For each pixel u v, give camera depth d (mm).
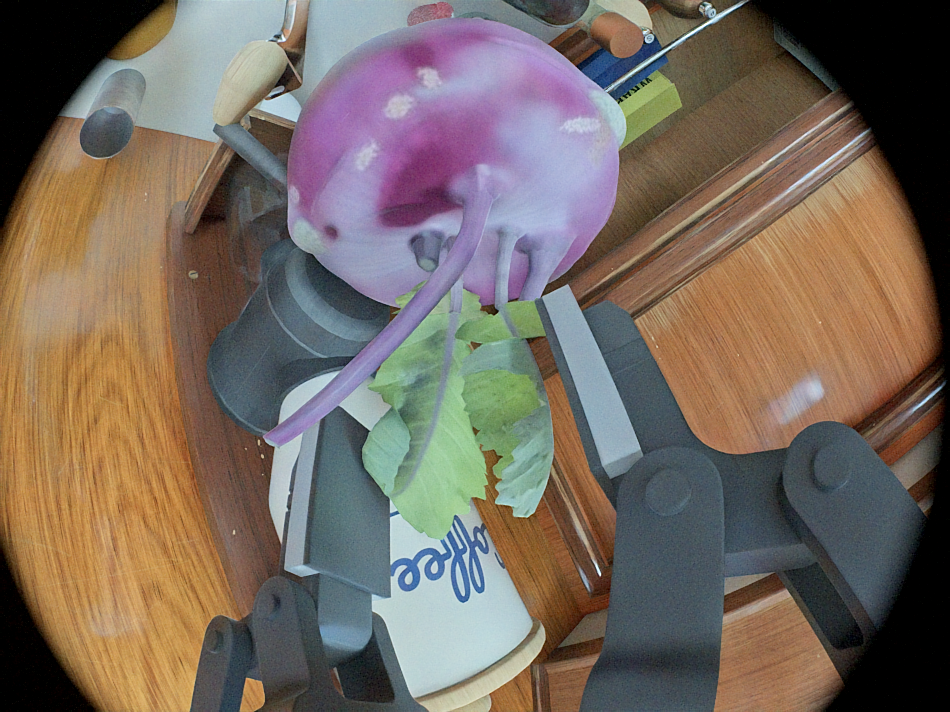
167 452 184
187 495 182
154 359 200
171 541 163
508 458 83
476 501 342
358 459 91
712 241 276
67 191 178
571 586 366
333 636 64
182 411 198
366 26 277
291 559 67
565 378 60
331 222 99
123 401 175
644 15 217
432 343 99
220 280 245
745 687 170
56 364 148
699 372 324
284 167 160
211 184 214
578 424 55
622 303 324
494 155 86
